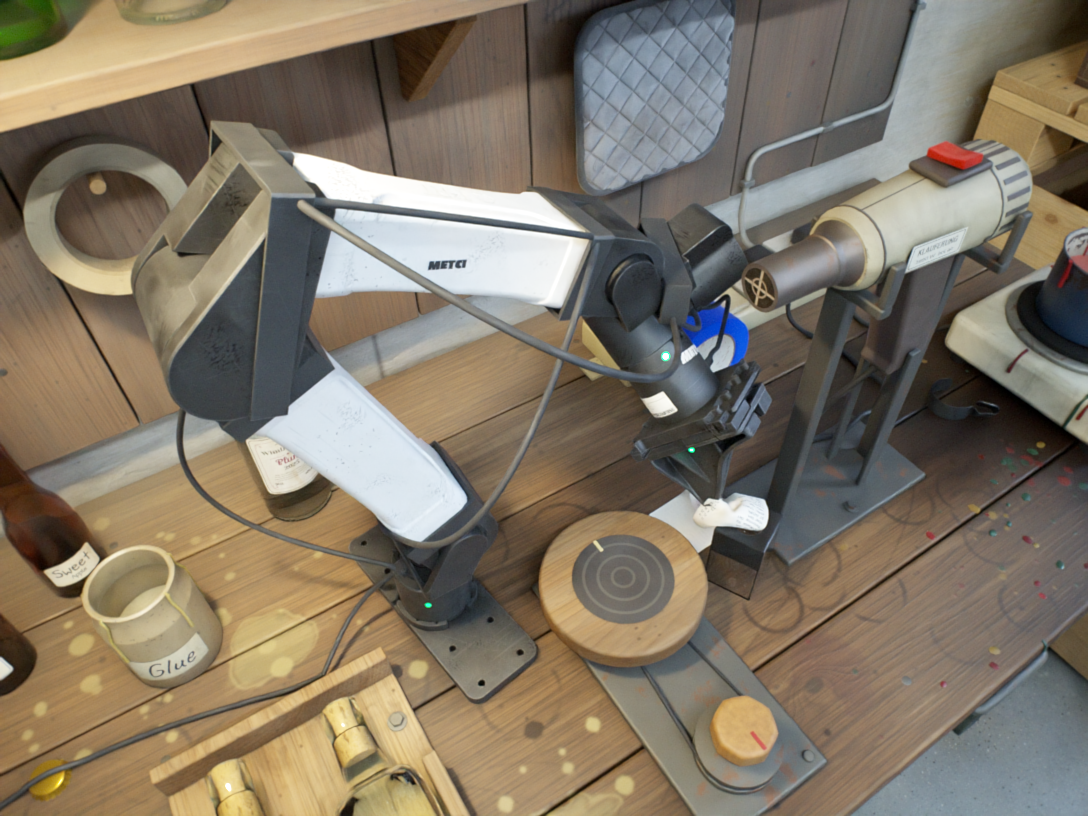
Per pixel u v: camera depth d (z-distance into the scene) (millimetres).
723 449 602
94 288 567
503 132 753
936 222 515
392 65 651
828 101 989
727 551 659
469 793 578
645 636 610
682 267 538
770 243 994
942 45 1113
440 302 841
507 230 445
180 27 451
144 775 587
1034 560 713
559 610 626
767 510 659
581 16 721
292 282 361
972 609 679
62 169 518
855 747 598
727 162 955
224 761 577
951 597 688
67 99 410
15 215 562
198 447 829
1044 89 1107
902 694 627
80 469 765
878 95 1038
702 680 630
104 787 581
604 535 676
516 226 410
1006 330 839
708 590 696
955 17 1090
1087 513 749
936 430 827
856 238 500
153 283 388
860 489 763
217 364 371
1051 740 1422
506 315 963
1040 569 706
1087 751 1406
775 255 493
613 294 504
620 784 582
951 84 1185
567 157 814
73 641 665
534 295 483
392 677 632
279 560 722
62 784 578
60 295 615
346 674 602
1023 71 1150
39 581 707
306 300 376
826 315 573
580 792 579
